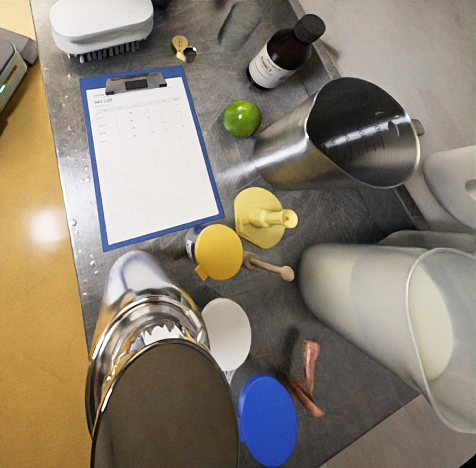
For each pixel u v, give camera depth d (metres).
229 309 0.269
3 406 0.910
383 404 0.331
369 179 0.306
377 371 0.341
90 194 0.357
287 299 0.352
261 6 0.539
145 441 0.105
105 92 0.408
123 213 0.352
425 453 0.520
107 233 0.340
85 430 0.921
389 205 0.383
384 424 0.600
